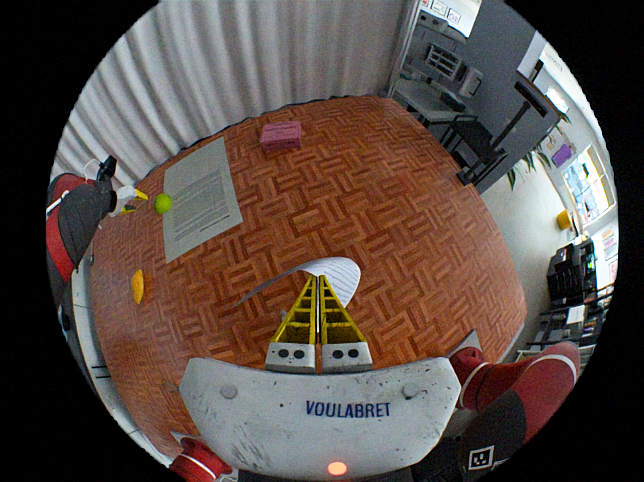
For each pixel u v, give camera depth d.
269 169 0.514
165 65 0.202
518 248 1.411
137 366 0.219
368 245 0.451
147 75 0.176
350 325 0.081
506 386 0.131
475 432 0.055
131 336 0.260
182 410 0.207
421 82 0.931
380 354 0.355
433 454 0.440
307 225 0.458
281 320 0.372
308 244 0.441
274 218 0.459
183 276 0.377
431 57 0.768
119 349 0.212
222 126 0.575
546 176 2.530
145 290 0.337
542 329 0.998
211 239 0.423
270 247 0.431
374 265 0.434
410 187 0.530
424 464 0.364
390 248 0.453
